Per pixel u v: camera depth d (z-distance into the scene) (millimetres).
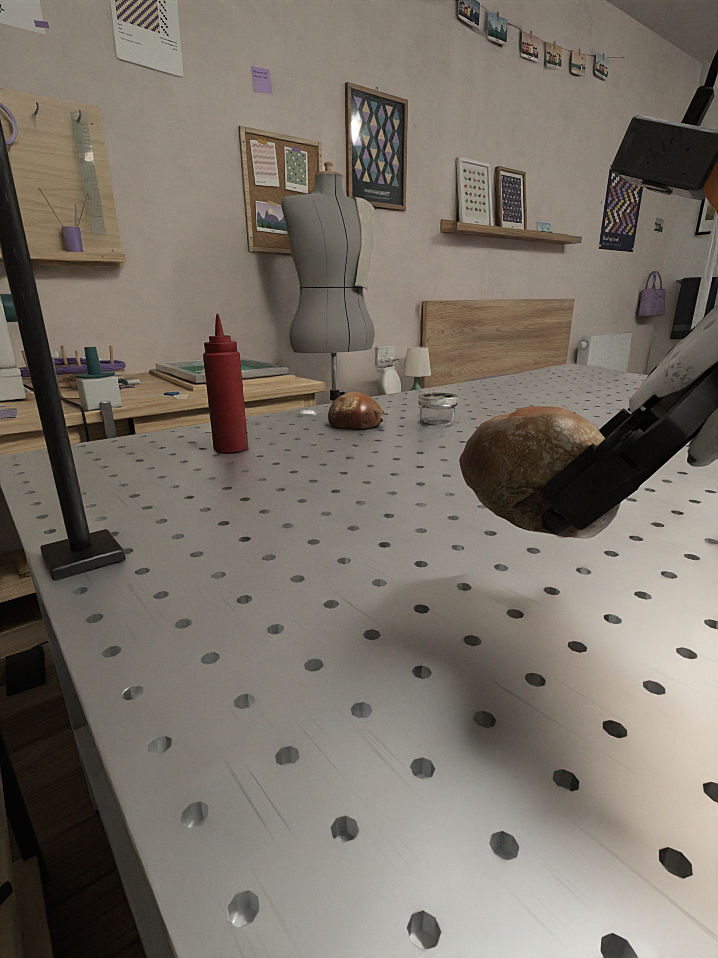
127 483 669
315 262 1778
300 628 368
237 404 775
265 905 199
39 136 1493
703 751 265
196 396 1380
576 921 193
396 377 2450
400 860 215
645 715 288
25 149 1481
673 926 191
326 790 246
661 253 4026
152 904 664
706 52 3485
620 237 3597
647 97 3352
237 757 264
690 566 446
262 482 667
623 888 204
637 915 195
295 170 2004
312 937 189
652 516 549
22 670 1381
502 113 2608
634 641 350
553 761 260
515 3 2472
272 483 662
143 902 666
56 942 821
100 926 842
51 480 684
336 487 645
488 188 2643
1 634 1591
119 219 1691
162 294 1835
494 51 2471
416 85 2253
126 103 1619
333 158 2103
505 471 294
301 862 215
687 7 2940
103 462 759
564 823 229
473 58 2405
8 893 479
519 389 1326
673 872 220
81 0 1487
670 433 209
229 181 1874
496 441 301
